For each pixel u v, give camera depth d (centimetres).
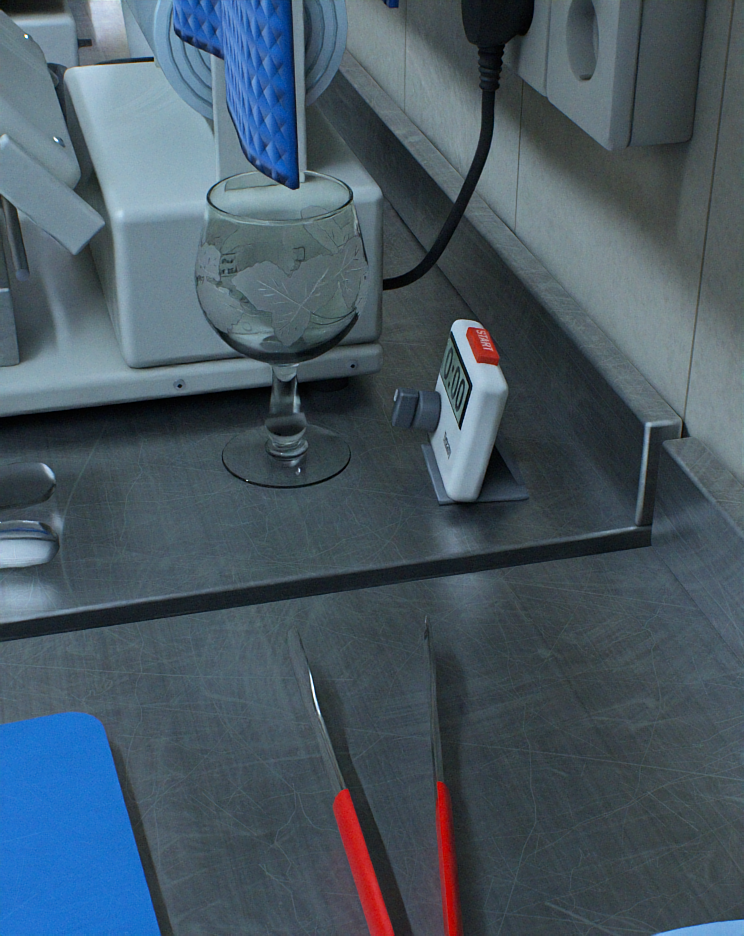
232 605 75.8
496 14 79.3
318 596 74.6
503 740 65.7
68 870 57.5
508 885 58.6
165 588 75.1
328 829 61.1
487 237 97.5
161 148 91.7
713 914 57.4
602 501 82.1
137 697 68.0
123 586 75.2
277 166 33.1
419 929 56.7
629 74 70.6
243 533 79.3
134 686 68.6
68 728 64.3
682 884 58.6
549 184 91.8
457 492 80.3
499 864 59.5
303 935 56.4
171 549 78.0
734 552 69.2
